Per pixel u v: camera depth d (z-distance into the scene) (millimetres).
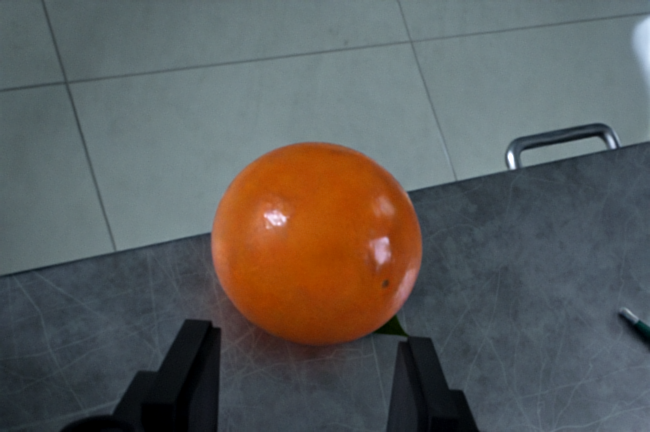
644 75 1479
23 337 253
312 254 216
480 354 314
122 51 1117
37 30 1078
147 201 1091
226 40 1178
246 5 1201
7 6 1069
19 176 1035
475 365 312
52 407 253
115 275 267
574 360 330
